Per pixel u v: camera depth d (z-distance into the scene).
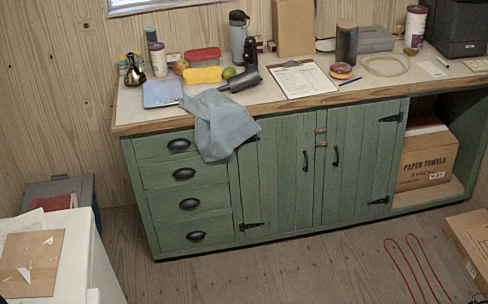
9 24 2.010
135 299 2.236
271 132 2.028
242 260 2.422
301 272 2.340
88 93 2.319
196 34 2.259
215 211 2.234
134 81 2.061
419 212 2.624
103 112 2.402
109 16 2.081
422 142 2.486
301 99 1.927
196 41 2.280
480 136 2.324
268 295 2.236
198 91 2.019
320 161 2.180
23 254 1.375
